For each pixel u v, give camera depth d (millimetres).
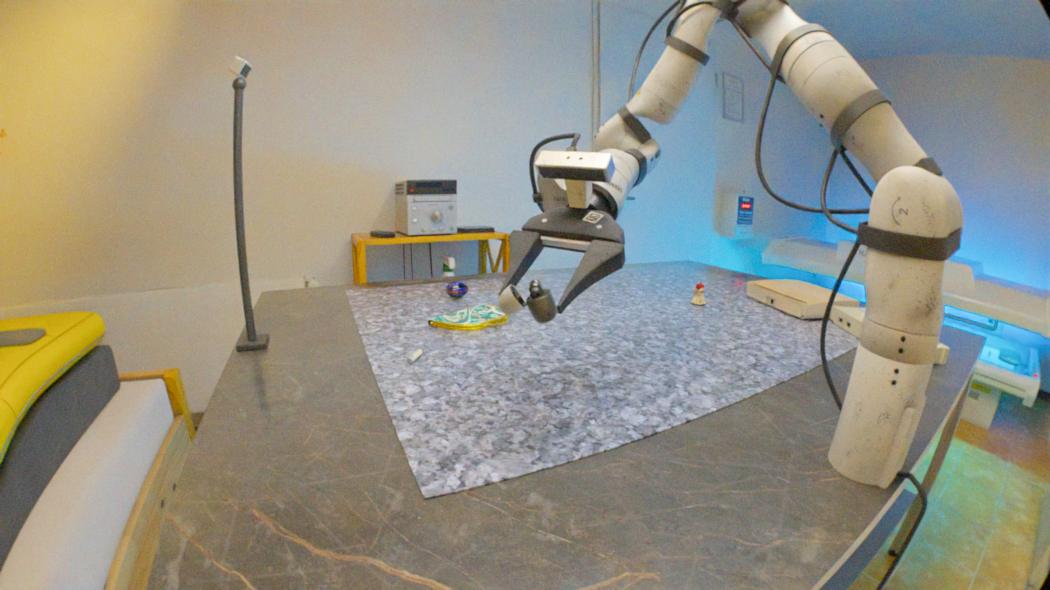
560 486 401
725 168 2657
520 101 1973
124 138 1263
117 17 1093
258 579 254
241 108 644
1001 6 996
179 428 974
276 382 601
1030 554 577
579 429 503
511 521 351
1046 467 930
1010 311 1234
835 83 365
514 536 333
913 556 897
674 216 2499
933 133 2308
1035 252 1598
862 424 351
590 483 405
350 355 726
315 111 1605
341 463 422
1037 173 1479
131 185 1324
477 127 1917
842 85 360
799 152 3030
